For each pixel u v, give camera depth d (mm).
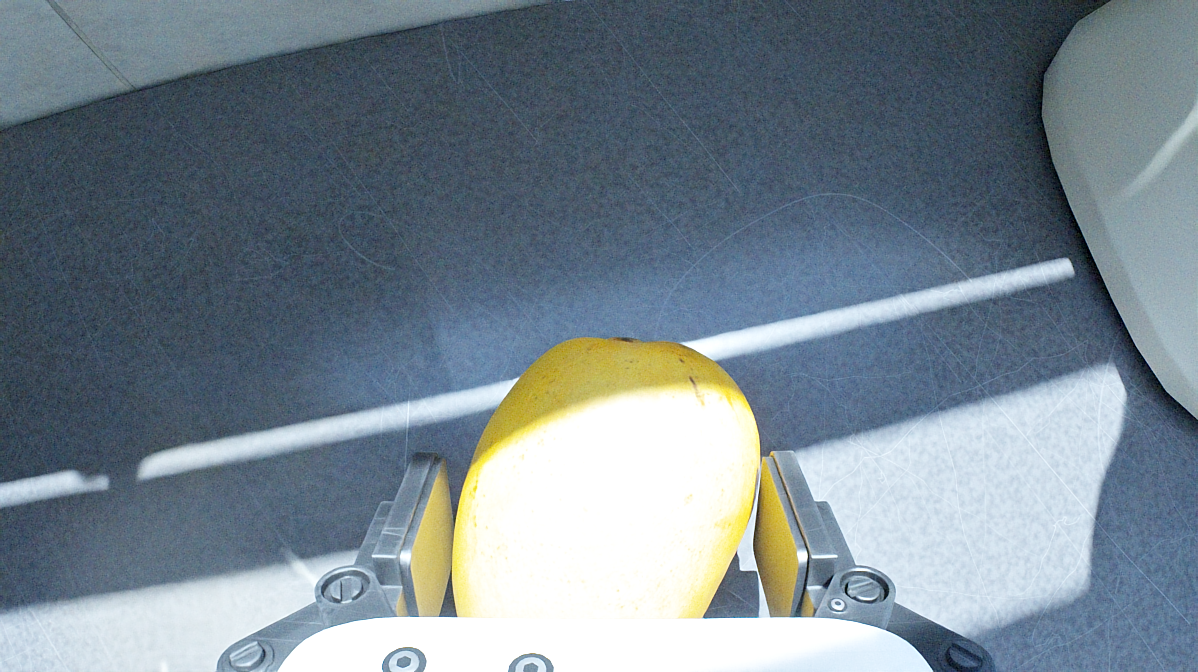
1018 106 260
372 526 157
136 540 206
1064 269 242
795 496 153
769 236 240
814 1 268
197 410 218
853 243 241
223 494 211
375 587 132
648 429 160
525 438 165
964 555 215
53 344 221
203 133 243
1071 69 235
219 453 214
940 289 238
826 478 220
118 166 239
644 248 237
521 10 261
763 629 104
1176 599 212
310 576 206
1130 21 210
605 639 103
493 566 160
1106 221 225
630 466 157
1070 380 231
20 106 239
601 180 243
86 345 221
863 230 242
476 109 249
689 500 159
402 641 102
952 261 241
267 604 203
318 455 216
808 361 230
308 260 232
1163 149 199
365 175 241
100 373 219
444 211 238
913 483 220
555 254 236
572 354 174
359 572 137
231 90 248
